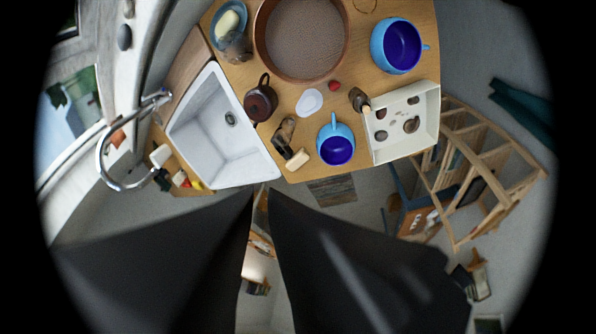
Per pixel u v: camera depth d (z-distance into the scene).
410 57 0.179
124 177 0.692
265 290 1.983
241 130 0.694
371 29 0.187
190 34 0.224
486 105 0.275
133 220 0.706
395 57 0.201
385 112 0.265
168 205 1.163
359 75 0.252
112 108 0.262
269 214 0.067
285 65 0.271
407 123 0.268
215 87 0.484
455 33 0.314
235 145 0.771
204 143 0.726
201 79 0.315
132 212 0.719
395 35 0.175
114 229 0.474
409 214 0.746
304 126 0.358
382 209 1.931
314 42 0.228
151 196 0.982
